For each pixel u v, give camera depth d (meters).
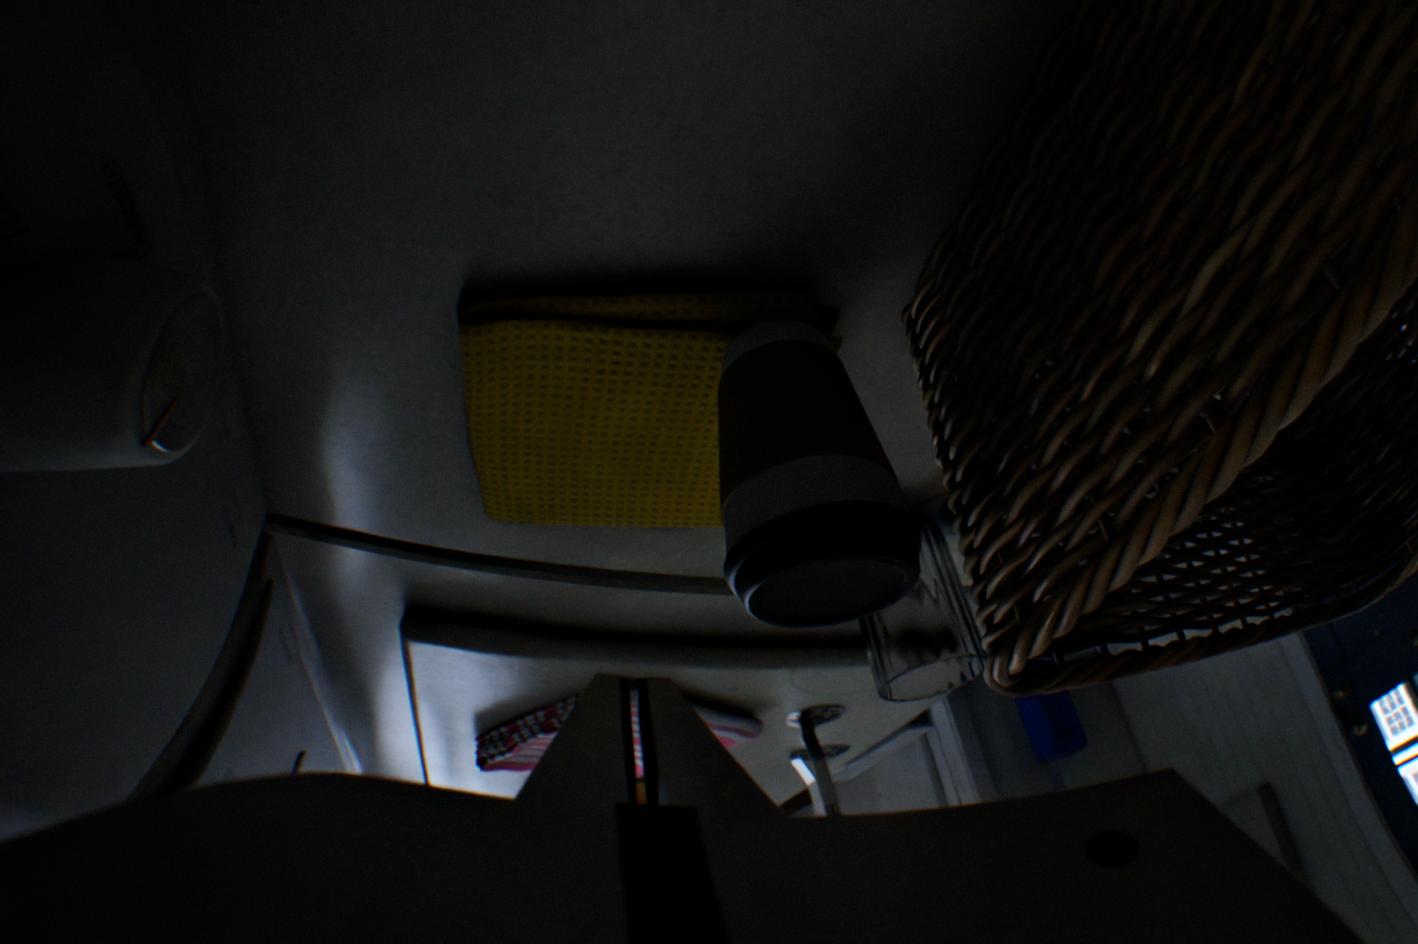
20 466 0.143
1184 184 0.196
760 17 0.235
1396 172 0.131
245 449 0.283
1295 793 2.327
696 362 0.322
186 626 0.230
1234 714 2.698
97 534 0.176
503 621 0.464
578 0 0.212
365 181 0.228
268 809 0.055
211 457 0.233
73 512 0.166
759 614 0.249
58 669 0.180
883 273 0.330
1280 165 0.165
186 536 0.219
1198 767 2.762
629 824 0.068
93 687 0.193
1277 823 2.302
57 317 0.137
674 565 0.456
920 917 0.062
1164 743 2.949
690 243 0.292
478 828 0.060
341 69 0.195
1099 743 2.996
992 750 2.747
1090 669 0.267
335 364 0.278
